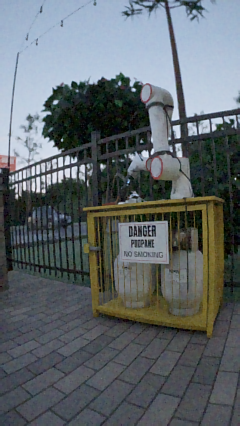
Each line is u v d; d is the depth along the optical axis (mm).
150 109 1303
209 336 1089
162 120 1284
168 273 1308
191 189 1328
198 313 1307
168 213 2535
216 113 1488
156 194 2786
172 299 1210
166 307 1471
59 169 2356
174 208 1190
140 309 1478
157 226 1247
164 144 1265
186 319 1169
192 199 1118
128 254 1350
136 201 1526
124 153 1918
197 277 1253
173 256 1329
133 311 1453
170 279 1296
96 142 2062
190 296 1246
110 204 1504
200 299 1285
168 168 1241
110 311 1428
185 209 1157
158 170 1250
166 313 1373
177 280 1266
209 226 1096
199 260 1286
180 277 1258
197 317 1254
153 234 1261
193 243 1316
